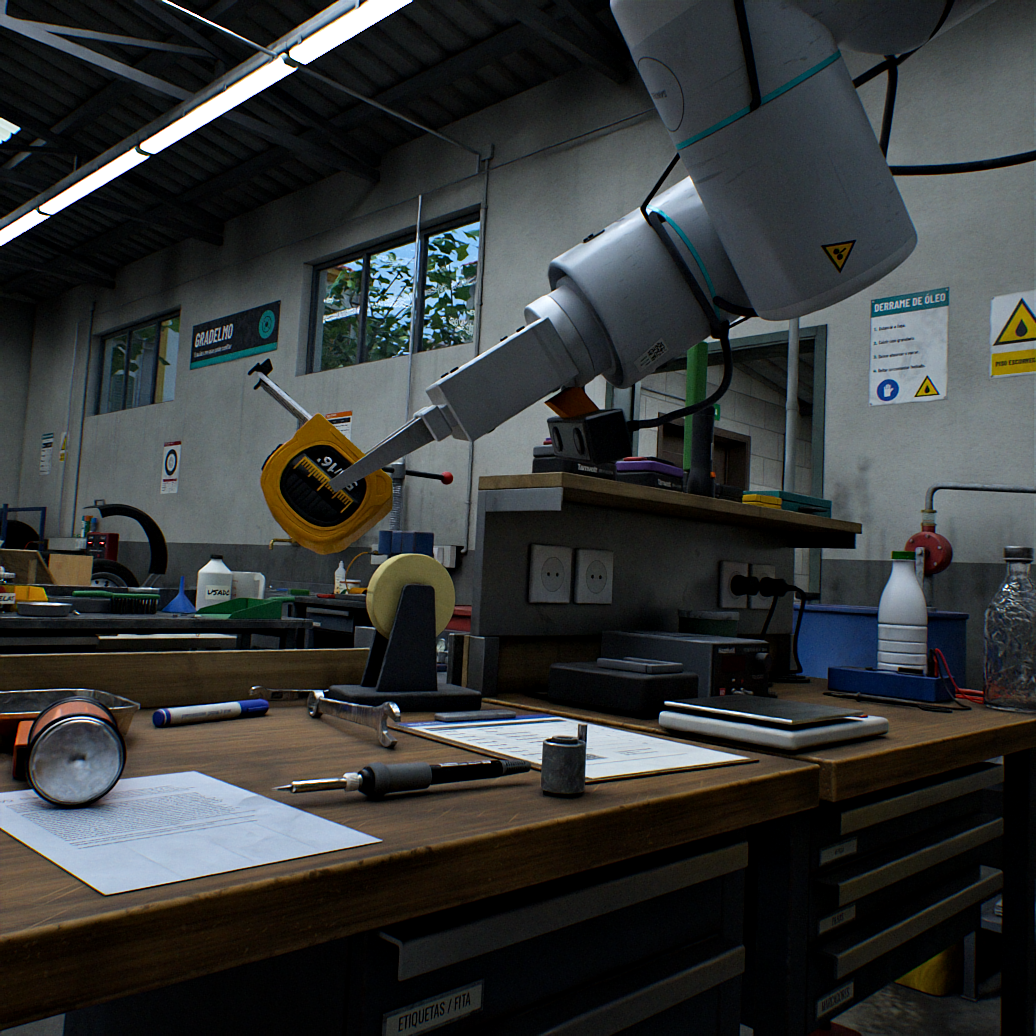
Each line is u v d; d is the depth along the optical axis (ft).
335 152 21.193
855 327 12.575
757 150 1.699
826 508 6.048
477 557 4.398
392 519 5.444
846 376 12.598
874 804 3.558
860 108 1.737
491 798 2.350
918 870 3.824
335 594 16.987
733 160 1.727
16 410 33.626
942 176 11.962
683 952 2.821
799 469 23.748
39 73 20.277
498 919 2.173
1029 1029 5.030
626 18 1.726
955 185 11.839
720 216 1.825
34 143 23.022
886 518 12.050
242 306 23.874
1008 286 11.295
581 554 4.818
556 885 2.398
